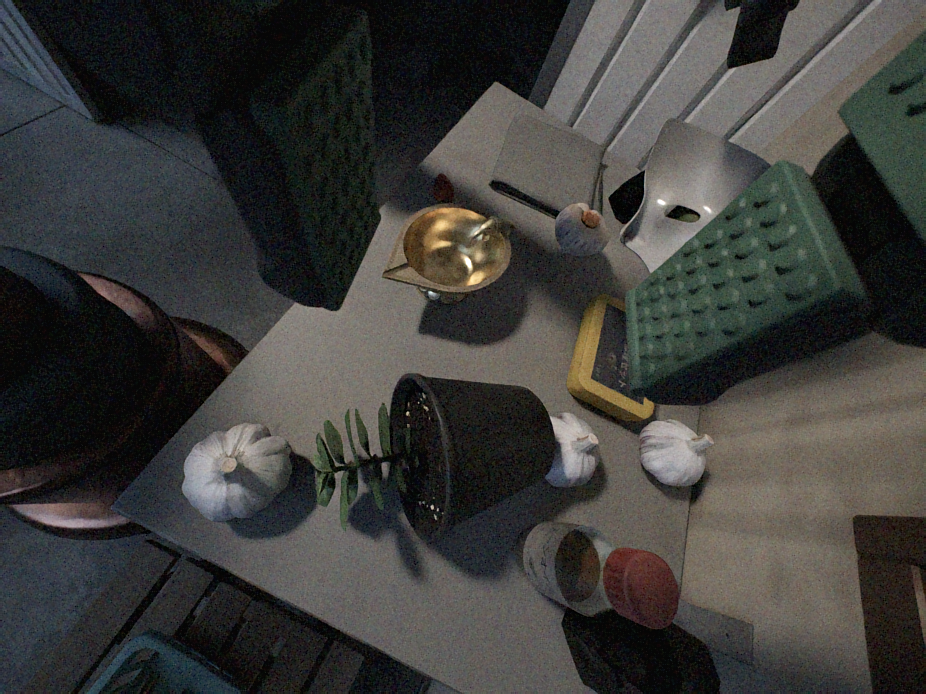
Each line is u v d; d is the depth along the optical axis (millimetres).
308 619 852
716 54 469
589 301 373
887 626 176
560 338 343
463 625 228
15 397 406
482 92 1931
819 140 419
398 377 282
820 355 284
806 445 259
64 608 749
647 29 479
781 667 208
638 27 481
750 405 319
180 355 603
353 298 299
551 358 331
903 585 179
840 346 273
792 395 288
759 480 277
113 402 516
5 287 393
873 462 218
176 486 216
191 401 647
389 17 1972
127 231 1100
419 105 1737
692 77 498
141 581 497
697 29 460
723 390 56
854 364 257
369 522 237
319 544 224
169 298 1056
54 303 454
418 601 227
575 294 372
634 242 422
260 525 220
